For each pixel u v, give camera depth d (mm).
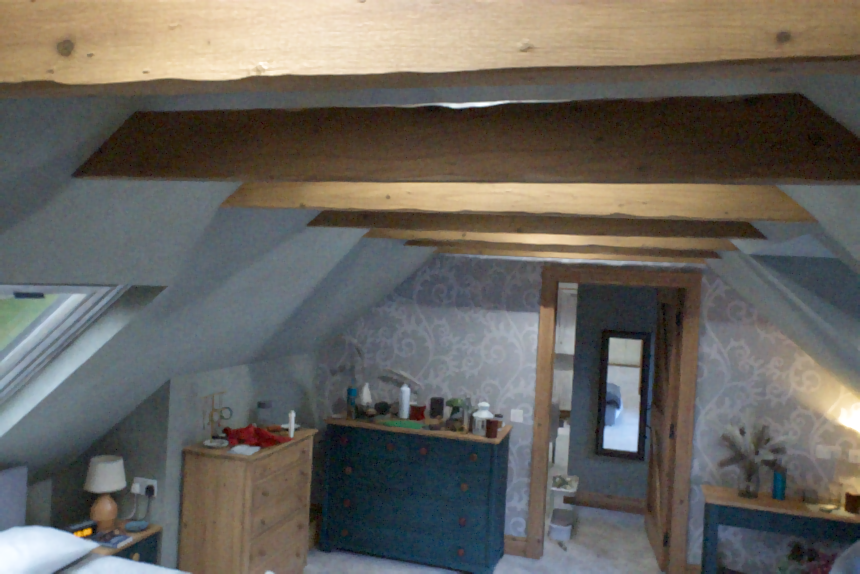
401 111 1448
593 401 5991
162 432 3584
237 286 3047
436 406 4858
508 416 4847
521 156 1373
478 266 4918
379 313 5136
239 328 3579
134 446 3634
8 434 2864
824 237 1871
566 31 663
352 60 728
